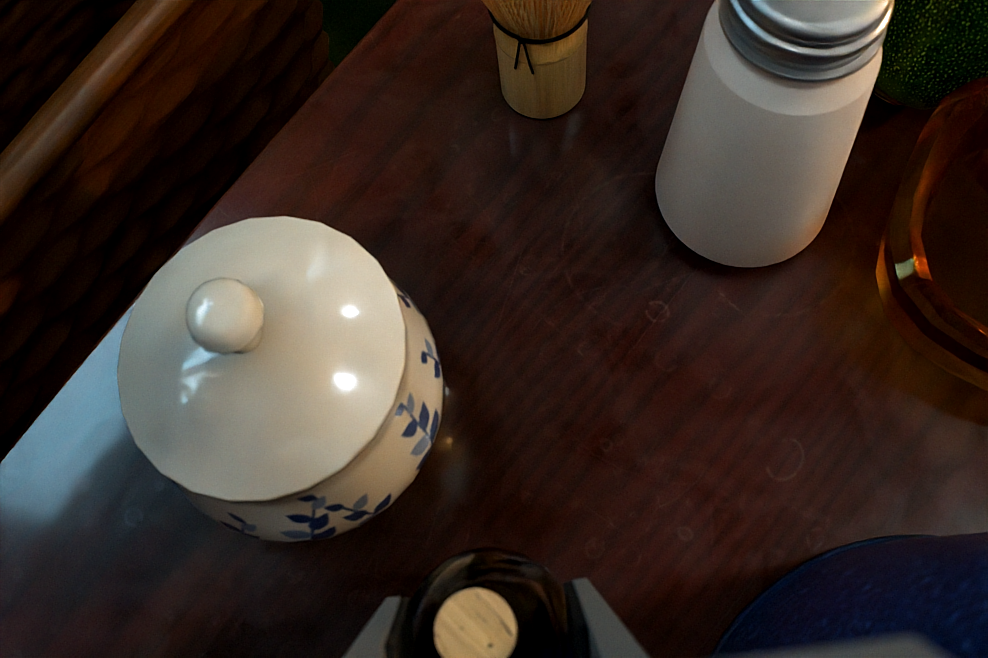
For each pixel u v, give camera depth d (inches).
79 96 12.86
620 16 13.09
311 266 8.82
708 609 10.26
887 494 10.51
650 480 10.81
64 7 22.58
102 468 11.43
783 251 11.09
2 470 11.53
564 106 12.41
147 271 17.38
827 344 11.18
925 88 11.14
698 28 12.91
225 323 7.70
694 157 10.11
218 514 9.22
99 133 14.17
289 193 12.55
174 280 9.00
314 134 12.84
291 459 8.31
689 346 11.33
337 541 10.88
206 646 10.58
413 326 9.51
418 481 11.04
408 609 7.51
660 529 10.61
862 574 8.06
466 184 12.36
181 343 8.56
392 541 10.82
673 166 10.78
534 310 11.66
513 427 11.17
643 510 10.70
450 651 6.55
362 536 10.87
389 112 12.85
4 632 10.82
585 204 12.10
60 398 11.81
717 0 9.13
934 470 10.55
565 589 7.51
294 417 8.30
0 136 22.90
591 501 10.79
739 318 11.39
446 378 11.45
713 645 10.12
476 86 12.88
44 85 23.32
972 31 10.35
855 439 10.76
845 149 9.57
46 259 14.69
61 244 14.79
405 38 13.27
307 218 12.39
